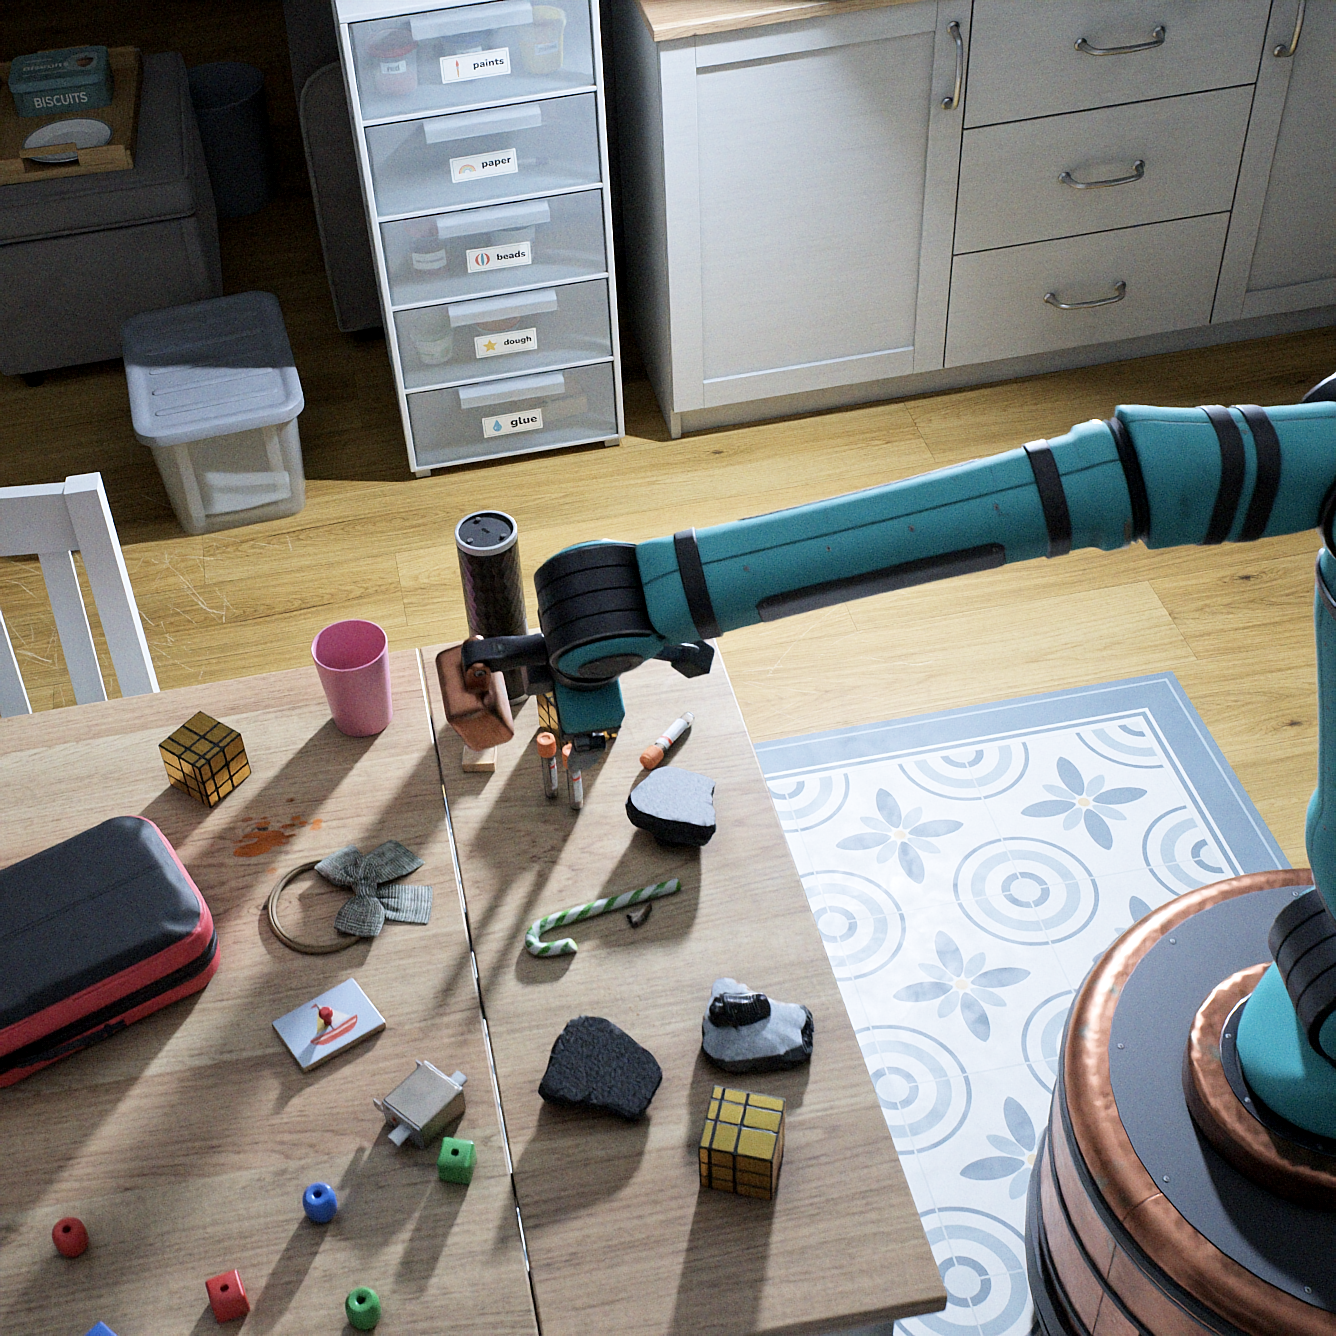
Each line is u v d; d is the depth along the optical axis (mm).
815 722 2850
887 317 3279
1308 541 3044
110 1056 1601
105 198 3433
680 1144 1488
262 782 1823
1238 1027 1815
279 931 1678
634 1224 1440
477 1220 1455
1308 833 1557
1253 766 2704
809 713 2865
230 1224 1473
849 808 2715
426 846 1743
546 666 1437
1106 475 1241
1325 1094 1677
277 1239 1459
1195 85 3052
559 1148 1495
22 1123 1560
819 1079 1520
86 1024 1582
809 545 1283
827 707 2871
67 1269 1457
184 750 1785
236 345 3316
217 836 1776
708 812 1701
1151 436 1238
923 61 2960
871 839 2669
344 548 3260
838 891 2605
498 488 3344
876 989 2479
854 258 3188
